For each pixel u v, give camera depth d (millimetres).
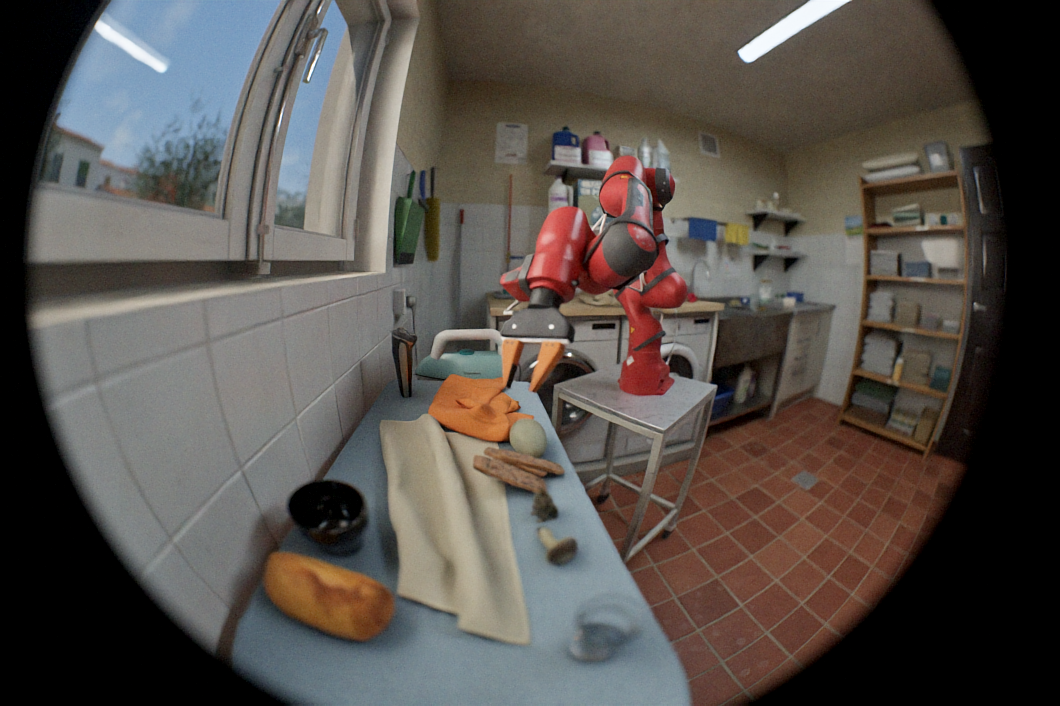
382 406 573
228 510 145
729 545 722
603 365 1452
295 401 351
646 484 664
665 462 1461
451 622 134
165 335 133
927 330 595
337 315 533
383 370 827
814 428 1361
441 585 175
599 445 1467
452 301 1939
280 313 338
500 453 390
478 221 1949
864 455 779
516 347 465
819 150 1838
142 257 146
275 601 77
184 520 77
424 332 1584
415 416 550
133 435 65
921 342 724
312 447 373
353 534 188
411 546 209
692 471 879
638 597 156
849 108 1126
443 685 58
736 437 1602
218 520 122
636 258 462
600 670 75
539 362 425
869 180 1143
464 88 1912
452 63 1686
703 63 1400
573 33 1363
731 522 860
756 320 1590
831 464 909
